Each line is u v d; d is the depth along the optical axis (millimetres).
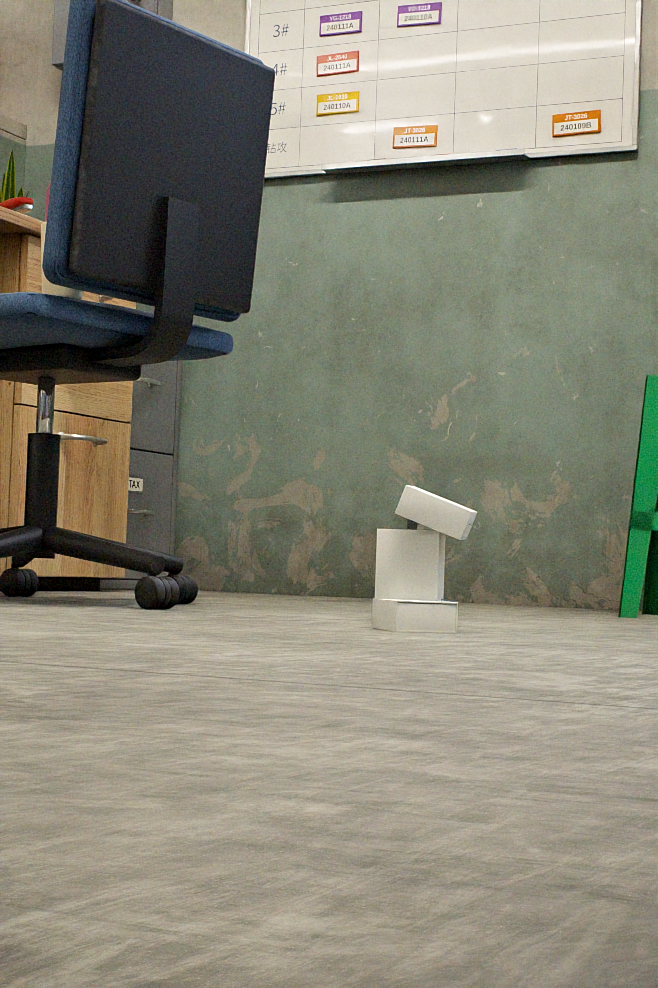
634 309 3523
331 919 362
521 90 3643
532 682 1150
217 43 2523
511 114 3650
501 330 3649
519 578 3600
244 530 3896
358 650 1487
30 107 4226
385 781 596
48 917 354
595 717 891
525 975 319
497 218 3667
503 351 3644
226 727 766
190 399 3978
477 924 363
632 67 3538
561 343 3588
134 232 2374
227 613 2359
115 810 505
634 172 3539
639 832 500
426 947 339
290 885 399
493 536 3631
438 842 469
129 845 445
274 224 3906
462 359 3684
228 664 1223
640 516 2946
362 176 3814
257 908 371
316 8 3872
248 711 851
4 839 447
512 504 3616
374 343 3778
